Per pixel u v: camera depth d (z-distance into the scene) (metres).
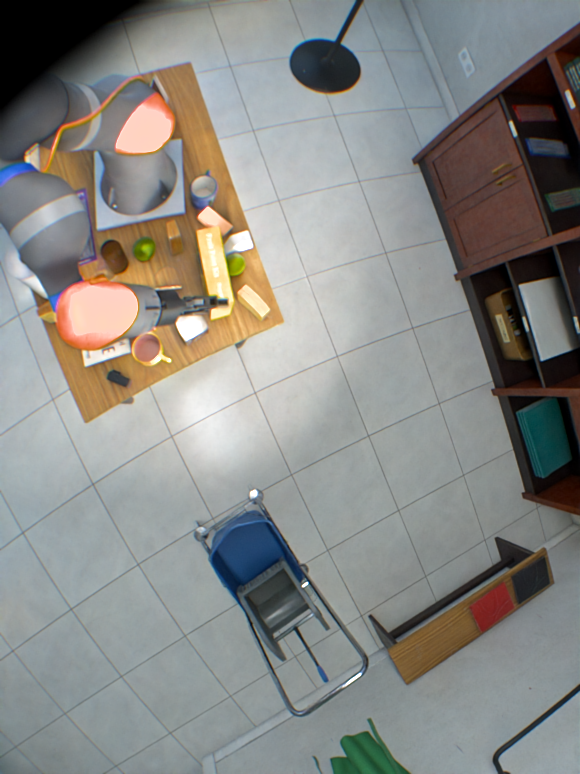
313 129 1.584
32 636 1.606
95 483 1.644
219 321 1.152
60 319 0.506
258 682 2.337
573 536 3.082
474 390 2.522
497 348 2.381
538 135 1.397
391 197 1.918
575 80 1.016
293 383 2.013
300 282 1.865
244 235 1.043
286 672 2.412
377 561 2.520
